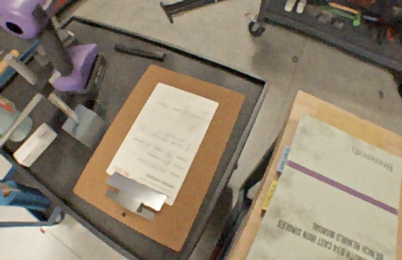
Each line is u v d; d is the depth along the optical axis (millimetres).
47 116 451
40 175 389
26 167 398
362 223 297
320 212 311
